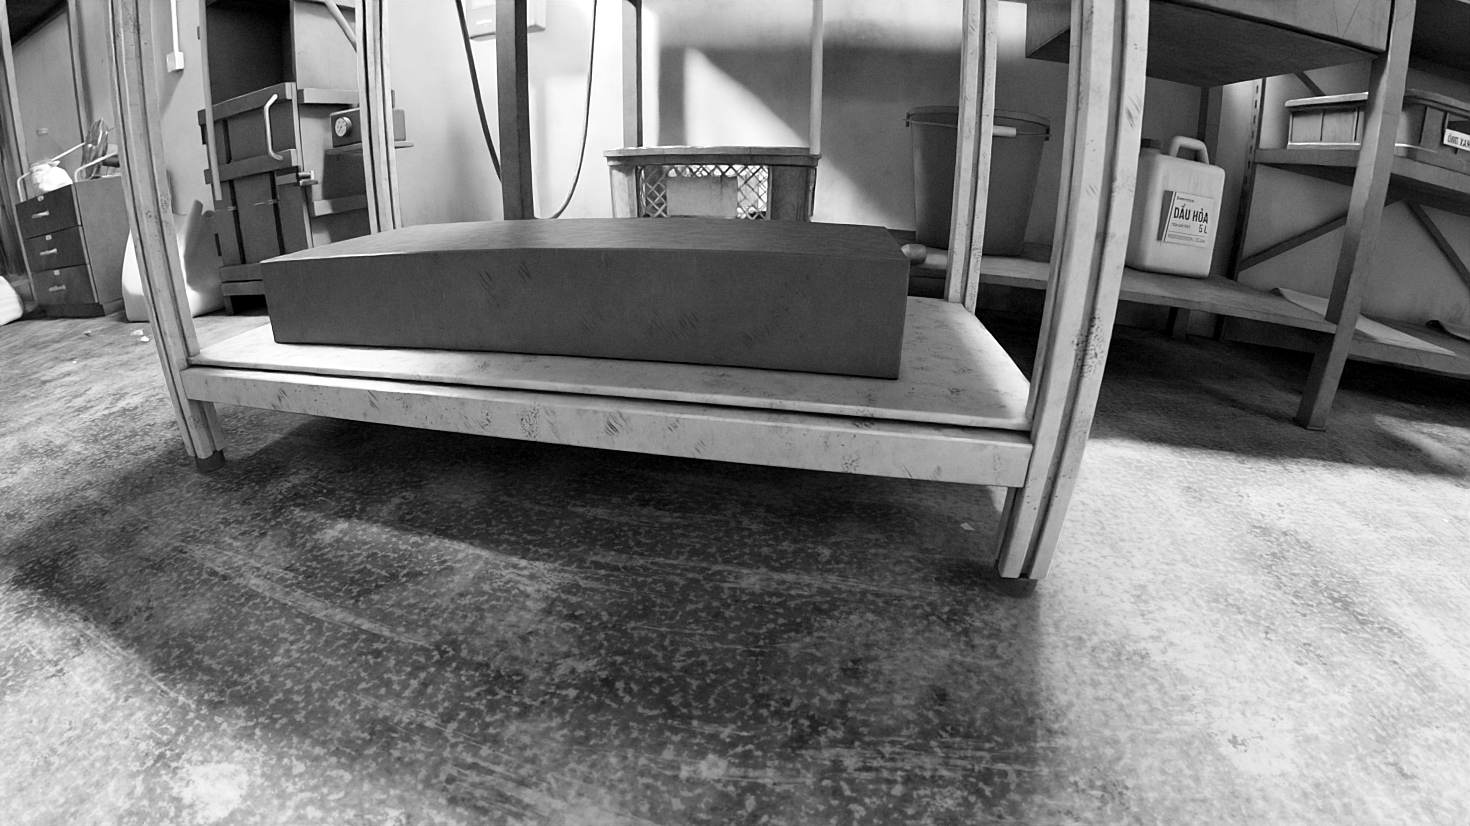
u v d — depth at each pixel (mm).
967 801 294
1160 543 513
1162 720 324
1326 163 833
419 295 561
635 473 661
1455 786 215
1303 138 964
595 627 437
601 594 473
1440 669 300
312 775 292
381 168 889
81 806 229
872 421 447
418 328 576
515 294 539
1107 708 342
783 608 460
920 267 848
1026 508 425
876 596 470
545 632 430
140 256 524
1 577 398
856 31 1266
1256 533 513
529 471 662
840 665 402
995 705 358
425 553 514
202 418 623
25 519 496
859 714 360
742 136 1429
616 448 481
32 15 1631
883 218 1429
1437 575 403
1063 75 1186
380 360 554
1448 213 976
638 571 502
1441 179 663
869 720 355
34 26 1708
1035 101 1228
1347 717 288
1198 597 434
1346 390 959
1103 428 772
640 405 475
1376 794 230
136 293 1483
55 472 607
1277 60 702
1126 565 486
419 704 356
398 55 1521
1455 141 633
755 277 489
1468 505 514
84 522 506
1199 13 612
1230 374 1025
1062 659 390
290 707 337
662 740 344
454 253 536
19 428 745
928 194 1049
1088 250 347
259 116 1267
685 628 439
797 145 1408
